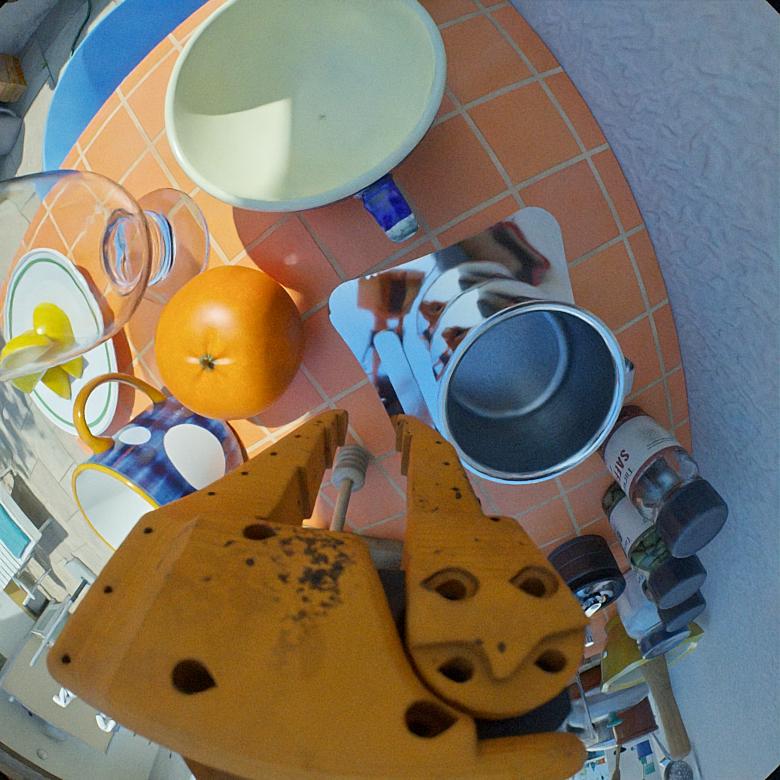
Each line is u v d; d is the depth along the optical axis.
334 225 0.166
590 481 0.225
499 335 0.176
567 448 0.151
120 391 0.217
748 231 0.078
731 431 0.147
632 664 0.232
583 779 3.383
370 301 0.180
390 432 0.215
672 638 0.190
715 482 0.184
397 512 0.244
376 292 0.178
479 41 0.116
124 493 0.190
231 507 0.058
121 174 0.151
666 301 0.167
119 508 0.182
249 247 0.172
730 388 0.137
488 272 0.170
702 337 0.149
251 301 0.133
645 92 0.084
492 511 0.240
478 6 0.105
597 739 0.520
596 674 0.399
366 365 0.195
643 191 0.135
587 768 3.680
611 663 0.263
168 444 0.166
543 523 0.244
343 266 0.175
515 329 0.174
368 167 0.134
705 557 0.228
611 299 0.171
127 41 0.544
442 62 0.081
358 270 0.175
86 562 2.006
